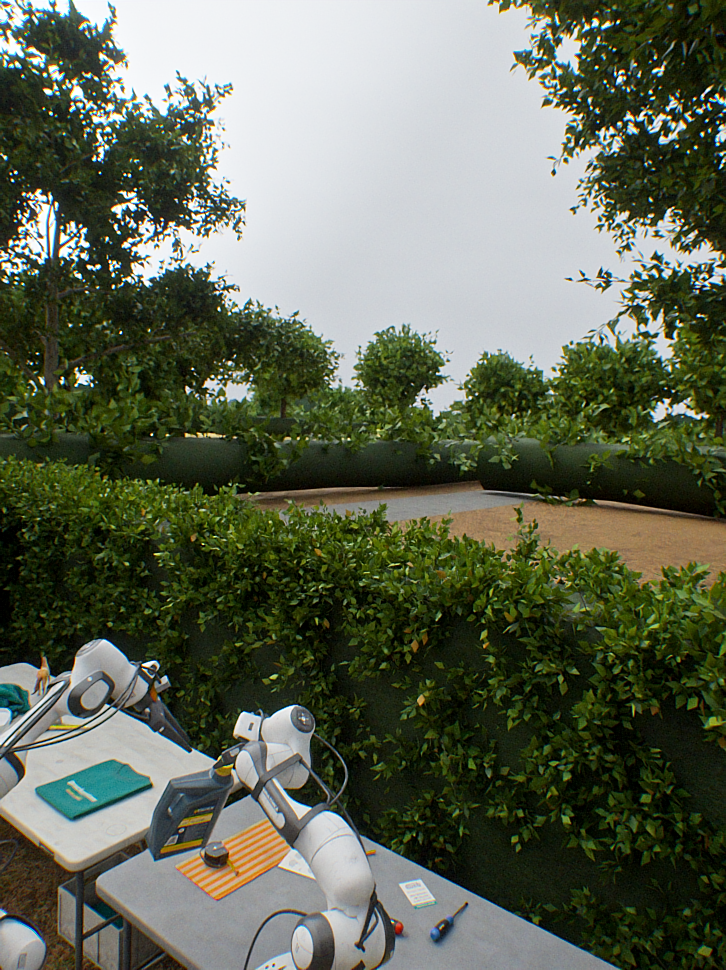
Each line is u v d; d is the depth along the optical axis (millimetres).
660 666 1983
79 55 16737
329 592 2698
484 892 2415
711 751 1945
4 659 4317
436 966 1822
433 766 2391
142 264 18037
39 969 1556
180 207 17969
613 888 2134
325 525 3359
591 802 2165
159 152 14925
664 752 2023
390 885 2131
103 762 2744
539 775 2259
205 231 19356
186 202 18981
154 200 17208
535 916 2245
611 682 2110
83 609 3784
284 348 21968
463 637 2423
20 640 4347
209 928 1914
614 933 2105
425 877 2178
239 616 2963
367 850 2300
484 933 1950
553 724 2231
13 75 13407
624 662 2054
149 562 3543
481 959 1854
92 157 17393
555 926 2257
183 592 3201
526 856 2310
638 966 2097
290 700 2961
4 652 4582
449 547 2959
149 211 19723
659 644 1995
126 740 2976
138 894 2033
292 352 21952
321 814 1449
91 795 2512
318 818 1436
